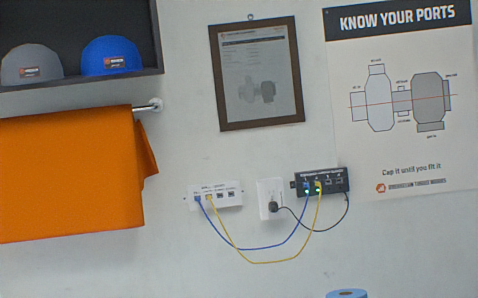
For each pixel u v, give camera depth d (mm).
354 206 3470
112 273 3423
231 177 3424
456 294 3531
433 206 3493
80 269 3413
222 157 3415
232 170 3422
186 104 3387
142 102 3374
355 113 3432
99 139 3254
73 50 3328
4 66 3164
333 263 3484
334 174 3422
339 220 3441
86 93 3356
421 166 3470
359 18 3401
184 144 3400
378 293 3508
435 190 3482
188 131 3397
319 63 3410
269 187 3391
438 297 3527
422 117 3453
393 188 3469
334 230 3473
